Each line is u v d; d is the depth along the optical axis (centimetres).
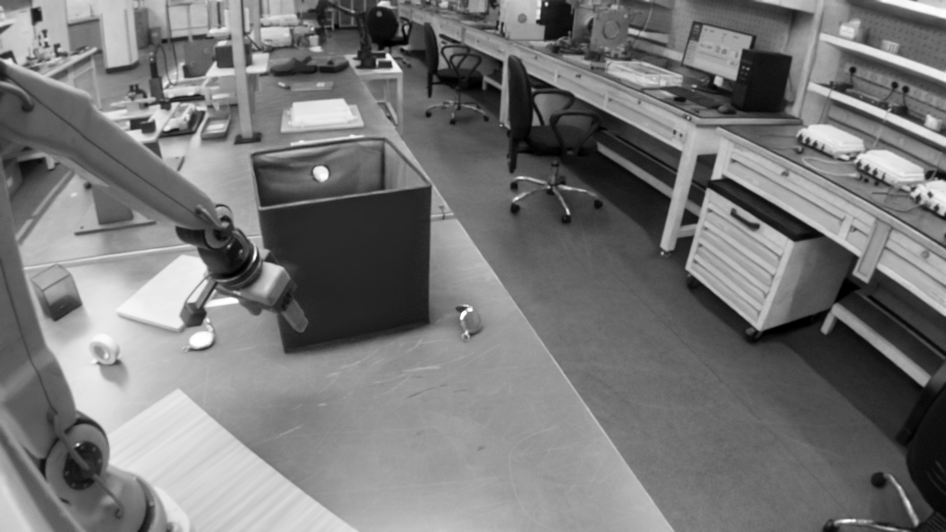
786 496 153.4
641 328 234.9
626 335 230.1
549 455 71.3
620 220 332.9
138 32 971.4
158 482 59.0
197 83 252.8
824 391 198.5
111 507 39.1
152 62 206.6
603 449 72.5
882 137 221.3
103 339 76.7
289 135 188.8
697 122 250.0
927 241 145.0
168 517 50.5
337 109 204.9
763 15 284.2
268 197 98.7
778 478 160.4
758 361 216.1
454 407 78.6
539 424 76.4
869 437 173.8
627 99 305.0
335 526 57.6
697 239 251.9
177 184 46.4
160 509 46.4
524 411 78.6
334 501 62.4
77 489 35.8
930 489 95.5
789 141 226.3
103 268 104.3
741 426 182.8
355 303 87.4
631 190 378.3
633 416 187.5
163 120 133.3
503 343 92.6
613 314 243.6
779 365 213.7
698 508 151.6
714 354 220.0
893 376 205.1
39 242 111.9
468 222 318.7
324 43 399.5
